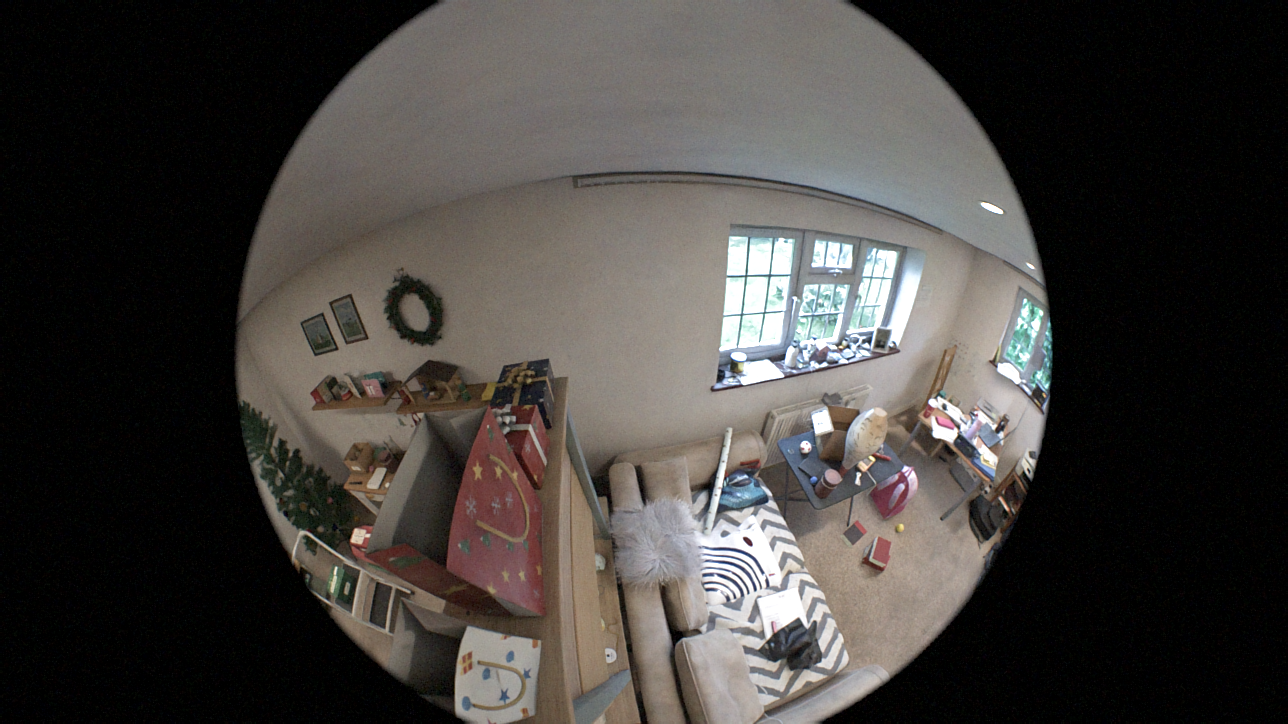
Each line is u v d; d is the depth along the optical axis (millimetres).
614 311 1188
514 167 518
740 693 463
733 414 1675
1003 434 1006
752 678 569
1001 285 1110
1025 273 741
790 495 1812
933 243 1258
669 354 1352
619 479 1243
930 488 1468
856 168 418
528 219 923
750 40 98
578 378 1334
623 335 1256
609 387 1394
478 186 661
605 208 958
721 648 632
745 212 1043
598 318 1191
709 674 469
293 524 659
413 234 829
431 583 152
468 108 166
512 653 149
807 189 979
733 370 1601
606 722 342
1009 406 1073
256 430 502
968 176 158
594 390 1388
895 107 116
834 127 228
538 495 397
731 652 624
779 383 1613
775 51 104
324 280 765
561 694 142
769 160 546
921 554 1033
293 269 558
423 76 86
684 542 930
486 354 1177
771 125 281
